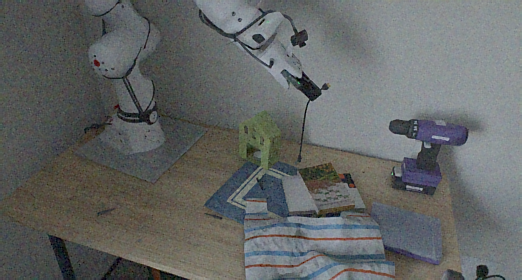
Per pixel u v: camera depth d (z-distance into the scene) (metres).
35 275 1.353
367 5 0.996
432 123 0.986
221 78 1.271
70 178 1.115
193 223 0.978
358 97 1.149
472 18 0.934
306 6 1.049
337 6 1.022
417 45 1.011
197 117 1.401
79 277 1.604
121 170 1.139
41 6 1.149
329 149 1.259
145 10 1.221
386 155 1.230
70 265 1.216
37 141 1.239
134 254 0.895
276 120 1.294
